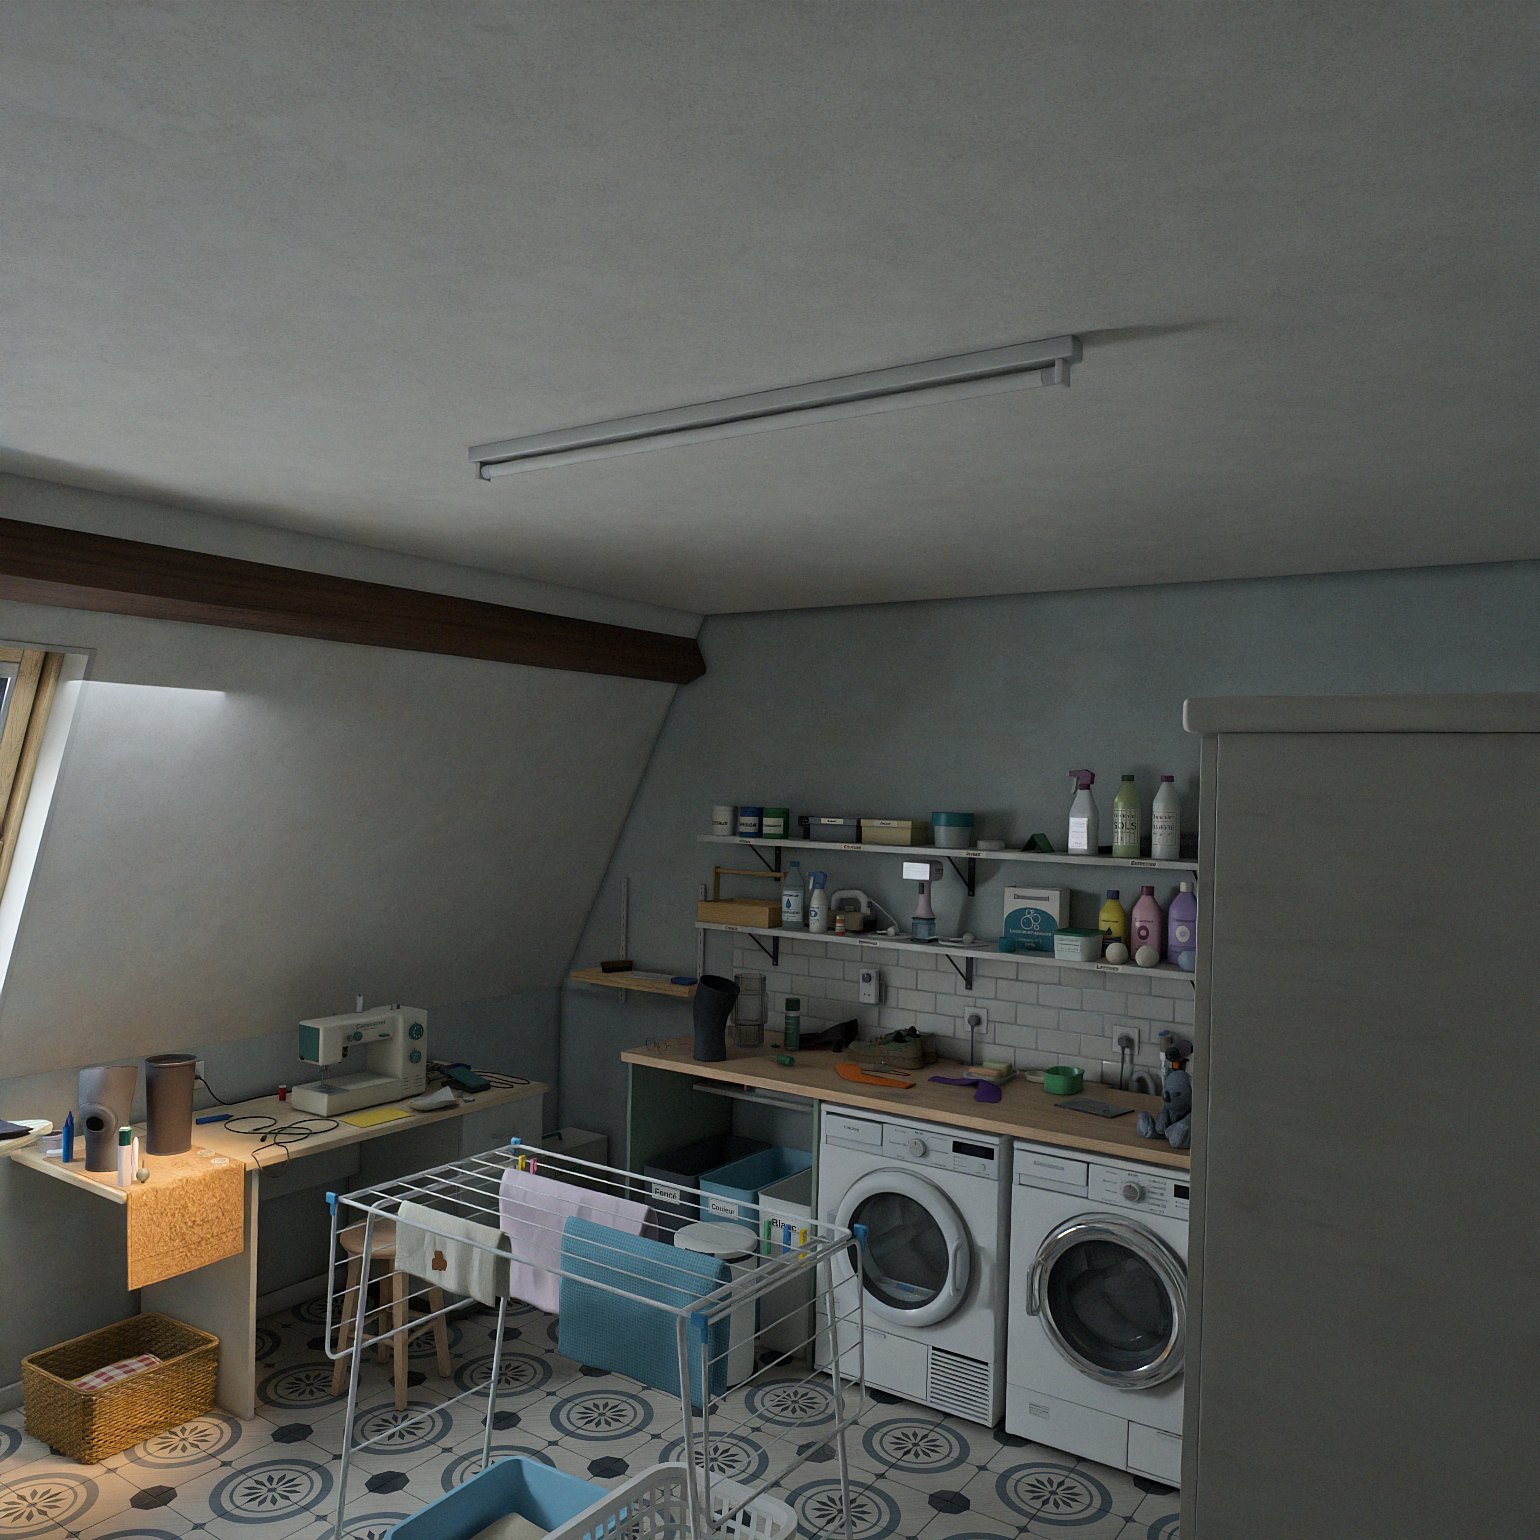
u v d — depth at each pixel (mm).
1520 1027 1228
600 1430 3543
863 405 2018
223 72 1181
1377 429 2239
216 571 3289
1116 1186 3380
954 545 3428
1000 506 2939
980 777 4312
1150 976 3970
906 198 1407
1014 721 4245
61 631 3090
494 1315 4286
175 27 1109
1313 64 1123
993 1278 3580
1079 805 3922
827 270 1611
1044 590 4163
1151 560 3572
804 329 1824
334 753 3906
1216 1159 1390
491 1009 5066
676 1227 4298
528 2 1064
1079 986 4099
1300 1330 1337
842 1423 2562
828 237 1513
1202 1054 1403
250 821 3781
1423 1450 1268
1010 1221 3652
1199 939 1407
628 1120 4382
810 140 1284
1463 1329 1250
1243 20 1062
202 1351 3547
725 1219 4180
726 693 4928
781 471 2662
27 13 1091
